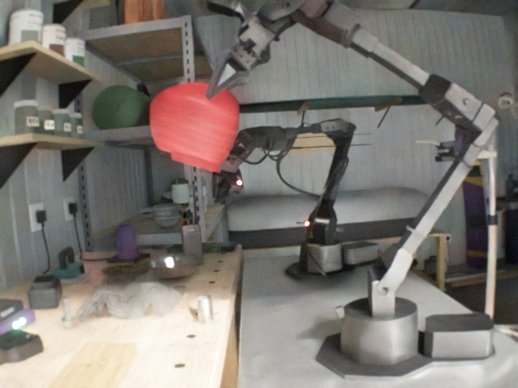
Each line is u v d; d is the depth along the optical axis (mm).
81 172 1661
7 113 1132
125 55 2069
